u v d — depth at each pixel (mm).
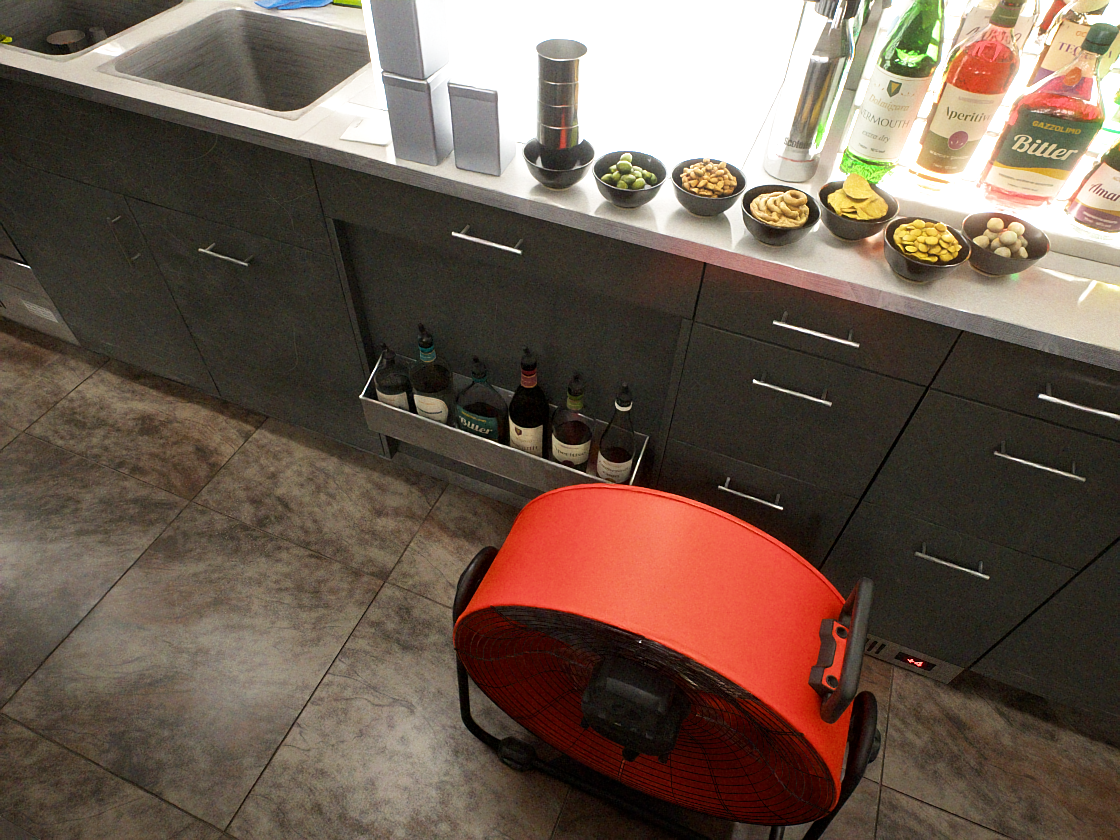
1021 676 1517
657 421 1441
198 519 1886
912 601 1481
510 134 1154
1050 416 1056
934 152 1046
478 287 1370
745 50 992
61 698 1578
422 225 1272
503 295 1359
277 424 2106
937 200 1096
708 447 1391
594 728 1184
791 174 1160
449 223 1244
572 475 1482
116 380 2201
